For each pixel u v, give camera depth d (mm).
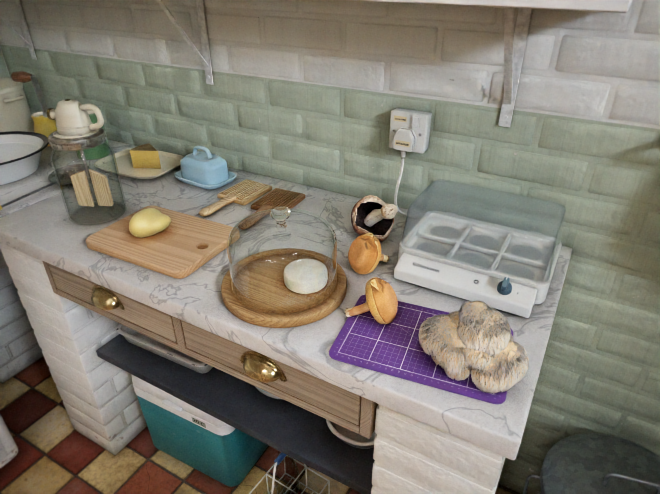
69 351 1378
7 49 1742
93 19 1463
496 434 642
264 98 1285
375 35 1061
